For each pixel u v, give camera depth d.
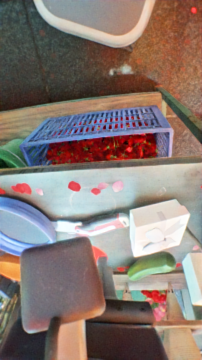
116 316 0.107
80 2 0.483
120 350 0.084
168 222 0.254
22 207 0.297
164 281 0.480
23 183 0.284
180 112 0.500
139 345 0.088
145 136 0.700
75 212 0.322
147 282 0.490
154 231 0.249
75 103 0.771
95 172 0.261
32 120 0.832
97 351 0.082
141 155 0.722
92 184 0.276
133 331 0.096
